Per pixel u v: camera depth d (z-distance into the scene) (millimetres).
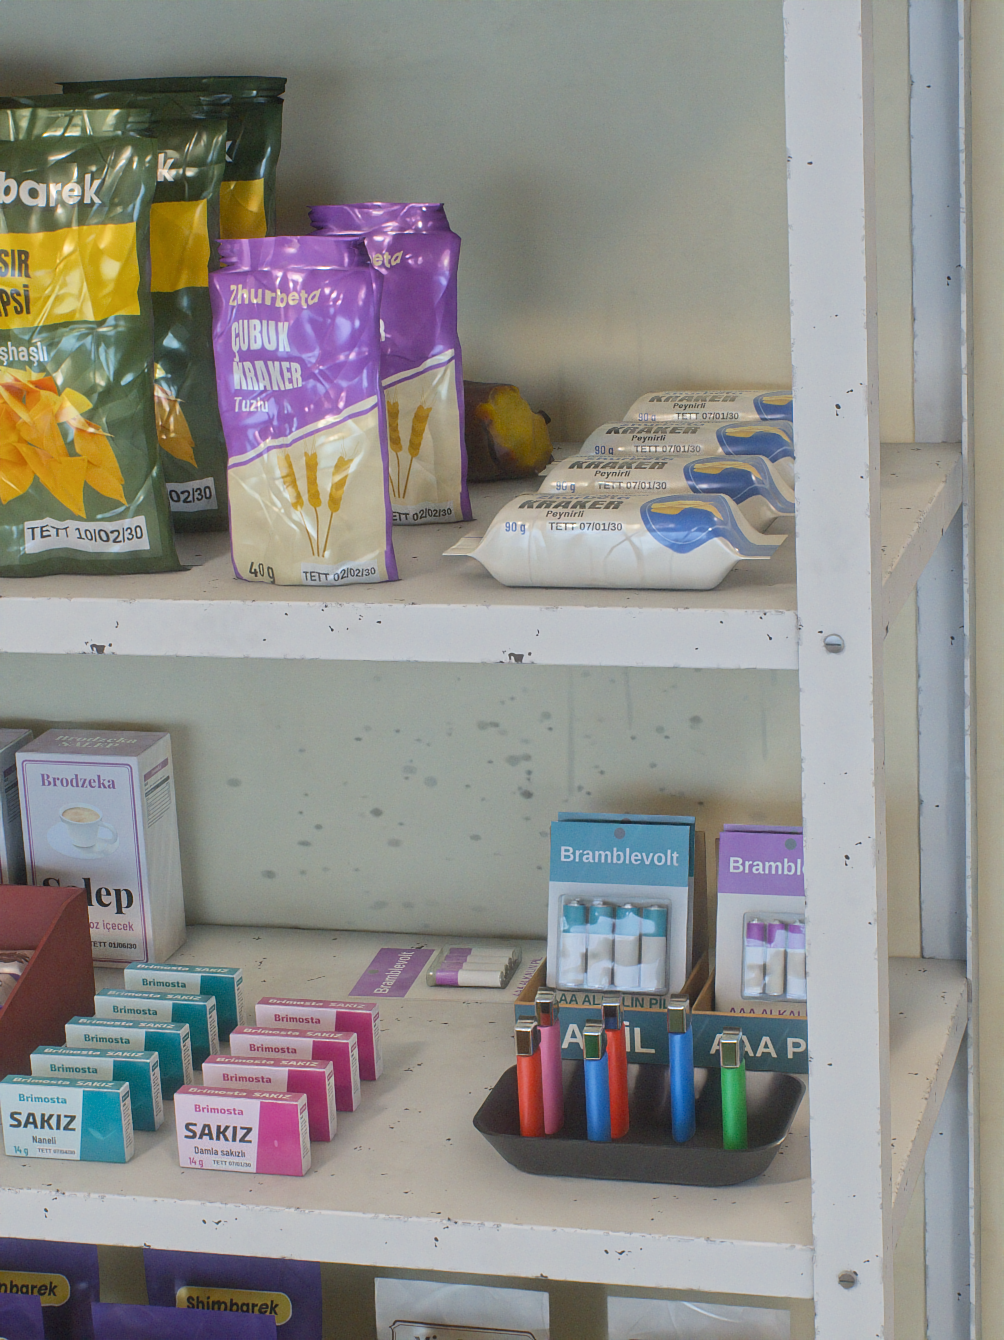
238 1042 1715
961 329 1758
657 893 1802
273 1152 1627
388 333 1631
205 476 1645
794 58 1359
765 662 1442
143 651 1526
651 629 1452
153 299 1620
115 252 1517
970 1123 1888
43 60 1900
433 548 1598
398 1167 1634
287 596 1509
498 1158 1639
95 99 1626
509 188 1844
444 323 1622
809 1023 1482
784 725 1889
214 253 1616
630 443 1663
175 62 1878
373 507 1507
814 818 1453
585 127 1821
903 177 1780
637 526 1469
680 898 1798
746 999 1778
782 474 1645
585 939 1813
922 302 1792
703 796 1916
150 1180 1633
